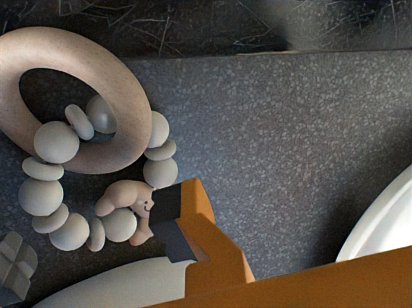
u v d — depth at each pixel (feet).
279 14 0.502
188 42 0.481
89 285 0.573
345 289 0.206
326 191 0.692
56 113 0.488
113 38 0.452
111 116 0.442
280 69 0.559
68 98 0.485
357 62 0.594
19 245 0.423
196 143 0.569
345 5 0.525
